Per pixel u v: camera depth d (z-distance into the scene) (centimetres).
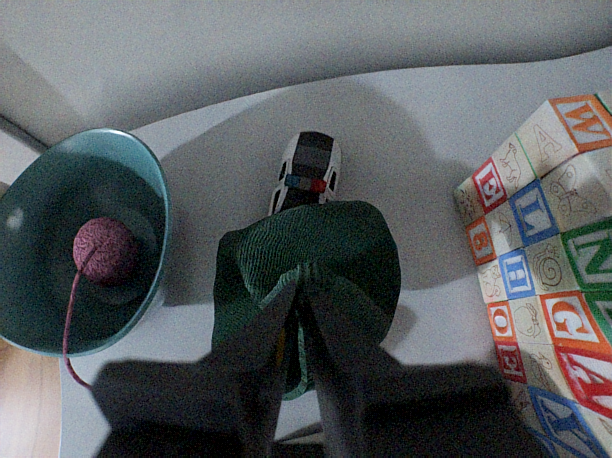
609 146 10.7
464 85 26.9
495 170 17.2
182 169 23.2
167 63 21.5
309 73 27.8
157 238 20.6
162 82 23.2
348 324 8.7
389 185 23.1
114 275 16.7
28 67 16.7
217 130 24.4
